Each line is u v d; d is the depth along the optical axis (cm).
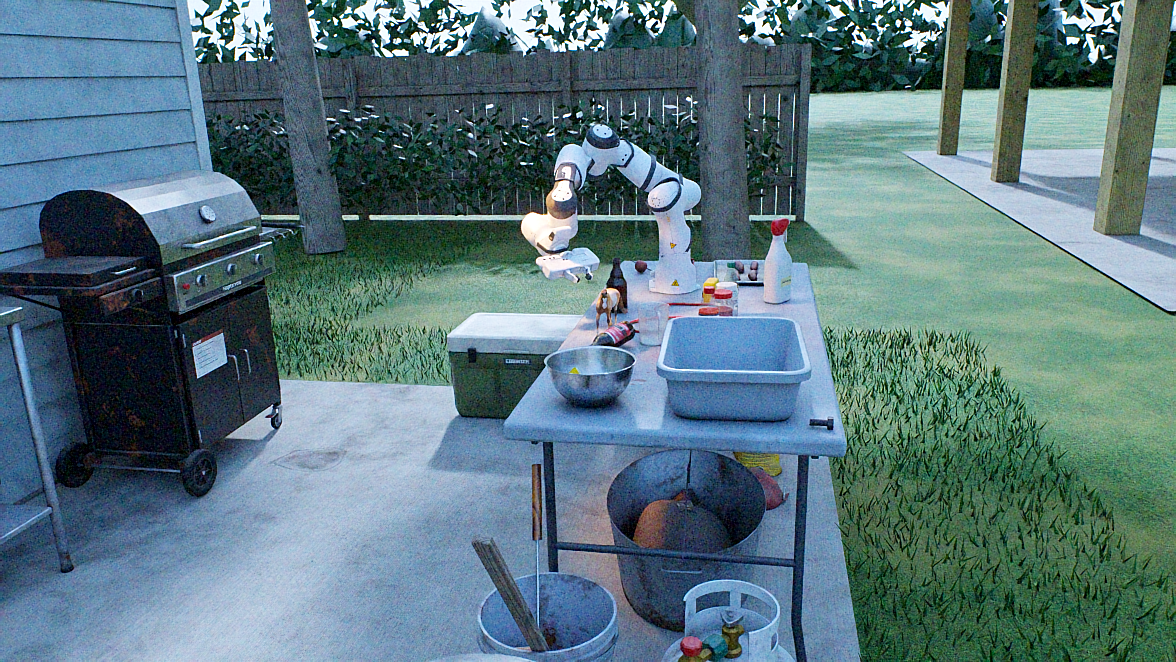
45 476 275.6
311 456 368.4
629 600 256.6
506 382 393.9
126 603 267.1
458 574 277.2
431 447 373.7
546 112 931.8
